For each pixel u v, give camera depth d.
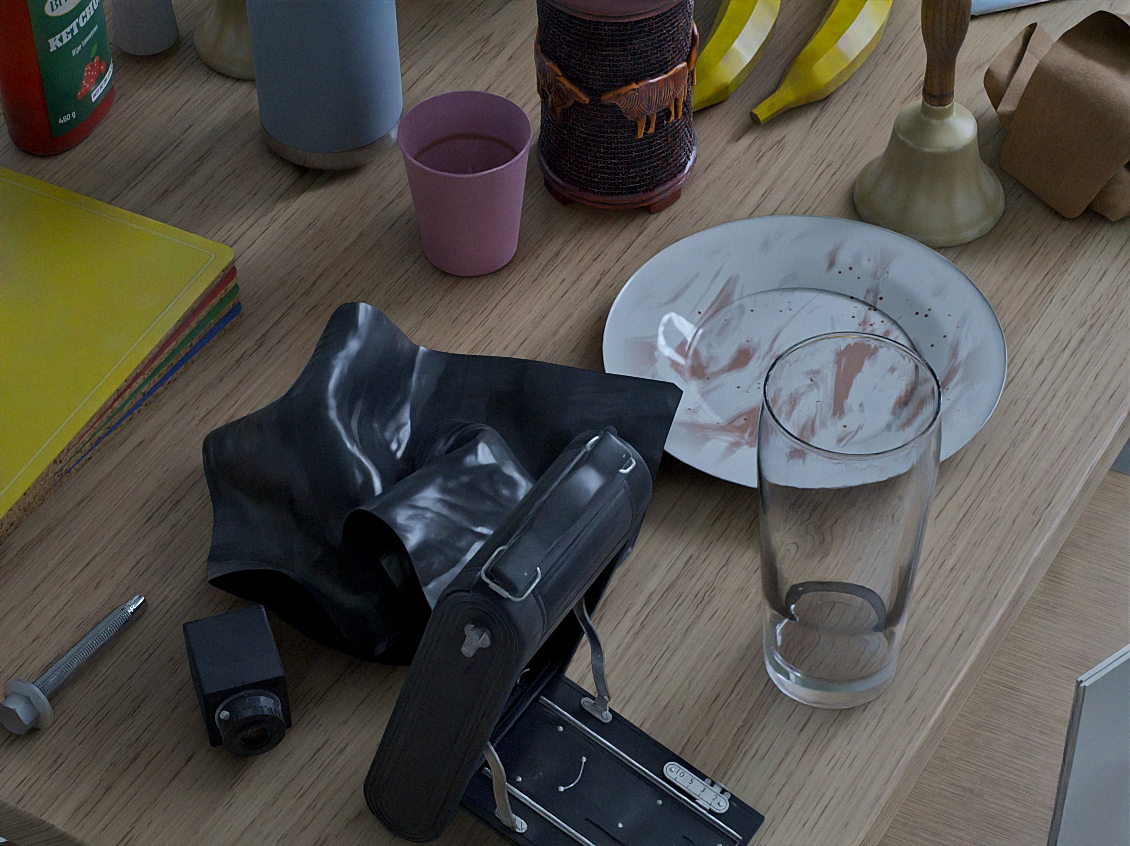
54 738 1.263
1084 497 1.380
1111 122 1.465
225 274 1.455
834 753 1.251
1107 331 1.442
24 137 1.544
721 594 1.319
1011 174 1.521
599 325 1.451
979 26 1.626
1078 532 1.741
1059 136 1.489
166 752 1.257
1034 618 1.692
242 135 1.565
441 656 1.108
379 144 1.532
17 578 1.332
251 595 1.281
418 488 1.277
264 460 1.336
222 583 1.281
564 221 1.509
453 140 1.479
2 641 1.305
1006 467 1.375
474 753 1.141
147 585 1.328
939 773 1.610
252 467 1.341
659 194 1.502
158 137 1.565
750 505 1.359
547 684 1.232
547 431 1.379
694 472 1.375
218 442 1.354
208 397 1.417
